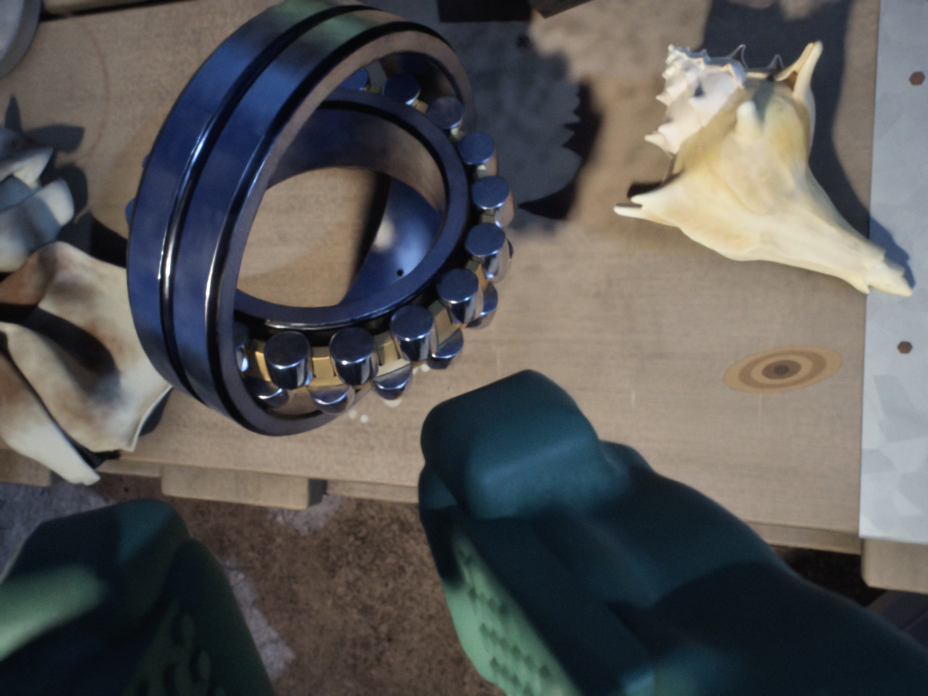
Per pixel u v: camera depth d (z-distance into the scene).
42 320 0.439
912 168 0.303
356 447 0.397
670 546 0.069
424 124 0.308
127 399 0.440
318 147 0.332
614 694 0.055
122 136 0.441
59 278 0.443
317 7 0.263
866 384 0.312
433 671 1.007
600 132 0.345
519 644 0.070
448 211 0.289
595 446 0.079
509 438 0.078
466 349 0.373
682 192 0.286
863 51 0.308
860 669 0.053
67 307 0.437
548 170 0.354
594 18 0.344
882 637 0.055
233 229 0.235
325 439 0.403
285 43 0.250
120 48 0.438
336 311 0.270
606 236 0.346
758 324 0.326
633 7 0.338
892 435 0.310
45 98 0.459
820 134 0.314
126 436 0.438
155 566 0.079
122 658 0.073
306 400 0.330
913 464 0.308
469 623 0.086
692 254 0.334
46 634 0.075
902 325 0.307
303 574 1.071
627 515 0.074
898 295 0.307
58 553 0.077
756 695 0.053
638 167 0.340
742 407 0.329
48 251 0.430
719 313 0.331
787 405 0.323
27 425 0.433
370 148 0.330
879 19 0.305
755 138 0.273
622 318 0.345
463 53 0.367
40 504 1.239
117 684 0.069
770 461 0.326
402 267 0.372
